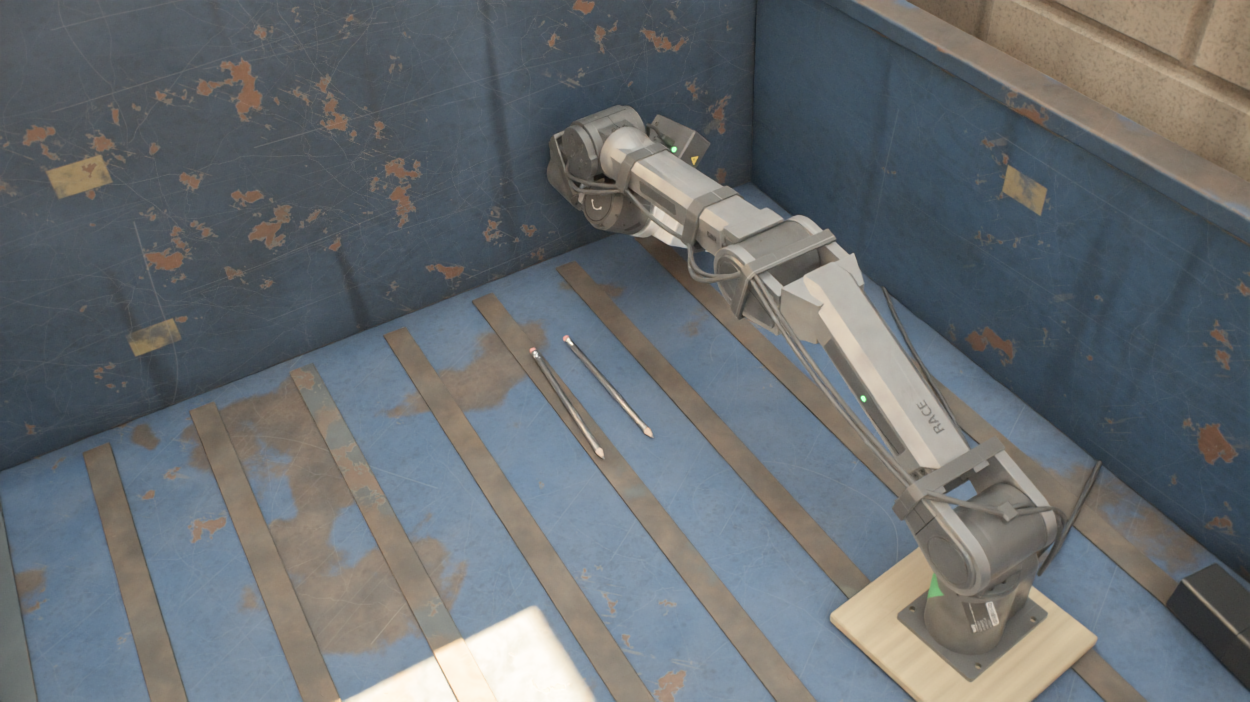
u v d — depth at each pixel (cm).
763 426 111.4
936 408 84.3
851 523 101.7
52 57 92.1
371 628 96.0
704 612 95.4
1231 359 87.3
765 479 105.9
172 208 105.3
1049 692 88.1
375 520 104.7
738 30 128.2
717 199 97.2
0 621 98.4
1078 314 100.3
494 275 130.9
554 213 130.1
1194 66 96.0
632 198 104.8
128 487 109.9
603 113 110.8
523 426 113.2
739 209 96.0
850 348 85.4
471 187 121.7
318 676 92.5
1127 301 94.5
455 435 112.5
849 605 93.6
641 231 119.7
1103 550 97.7
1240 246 82.6
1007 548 80.2
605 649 92.9
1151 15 97.5
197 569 101.8
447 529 103.7
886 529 101.0
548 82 118.9
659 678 90.9
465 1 108.3
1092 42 104.2
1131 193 89.8
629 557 100.2
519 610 96.6
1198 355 90.0
